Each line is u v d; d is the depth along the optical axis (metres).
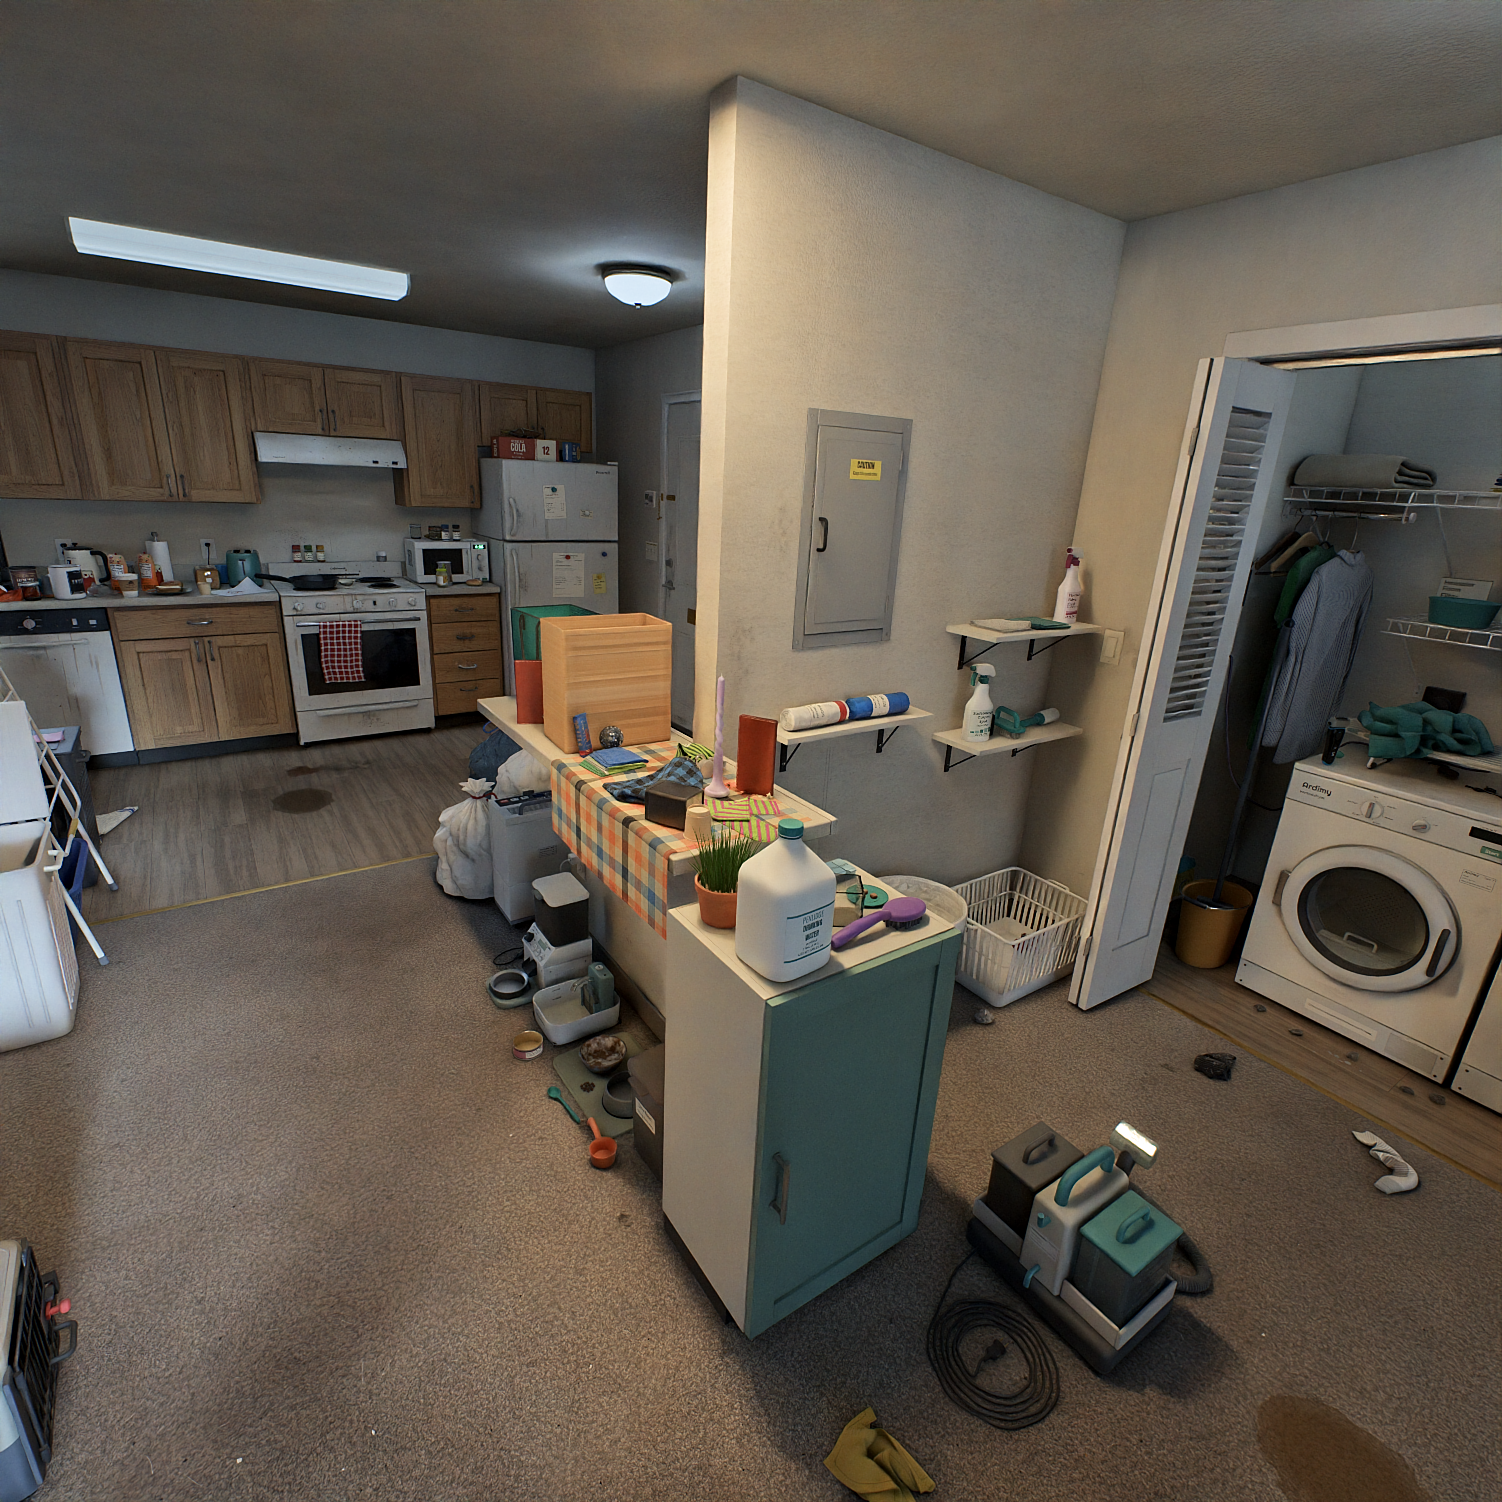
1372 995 2.497
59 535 4.292
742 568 2.050
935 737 2.648
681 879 2.188
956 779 2.799
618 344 5.289
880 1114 1.588
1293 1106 2.293
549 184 2.392
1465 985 2.300
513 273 3.510
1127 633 2.664
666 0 1.435
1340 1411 1.522
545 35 1.571
